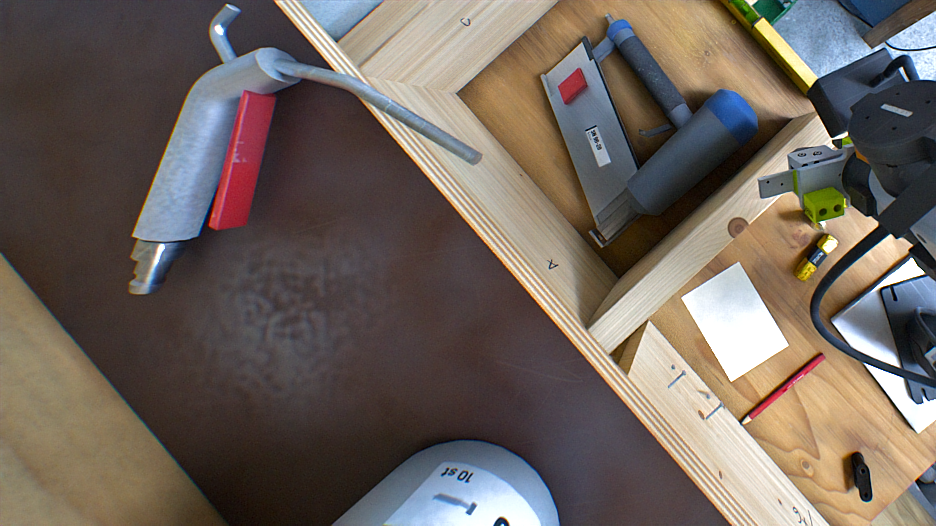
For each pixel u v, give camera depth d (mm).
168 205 196
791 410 664
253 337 213
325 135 216
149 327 213
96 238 214
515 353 213
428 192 215
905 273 658
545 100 678
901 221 200
